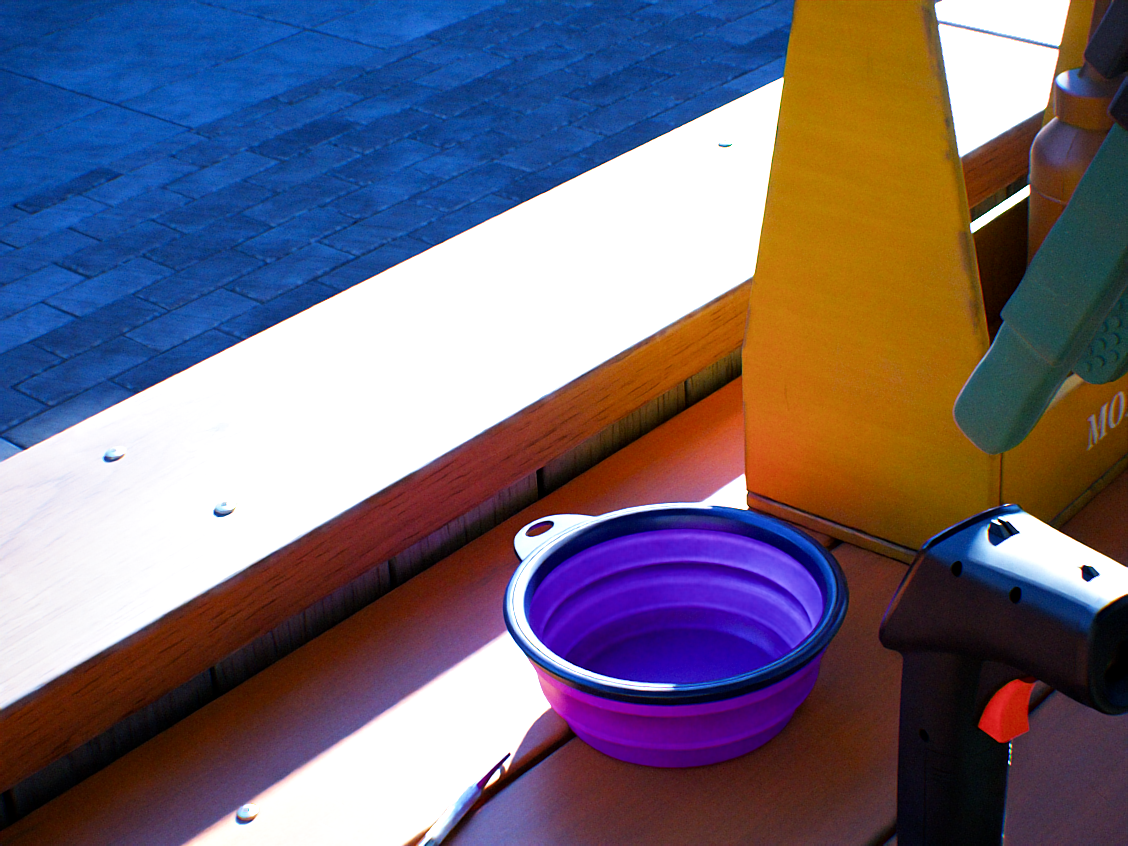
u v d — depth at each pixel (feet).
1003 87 4.114
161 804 2.654
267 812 2.629
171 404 3.210
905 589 2.189
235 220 12.224
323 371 3.269
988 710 2.208
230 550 2.844
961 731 2.234
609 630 2.882
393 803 2.630
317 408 3.169
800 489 3.081
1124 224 1.493
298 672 2.882
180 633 2.745
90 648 2.665
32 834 2.615
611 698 2.556
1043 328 1.584
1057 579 2.033
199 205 12.460
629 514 2.874
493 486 3.123
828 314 2.914
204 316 11.172
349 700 2.820
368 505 2.941
